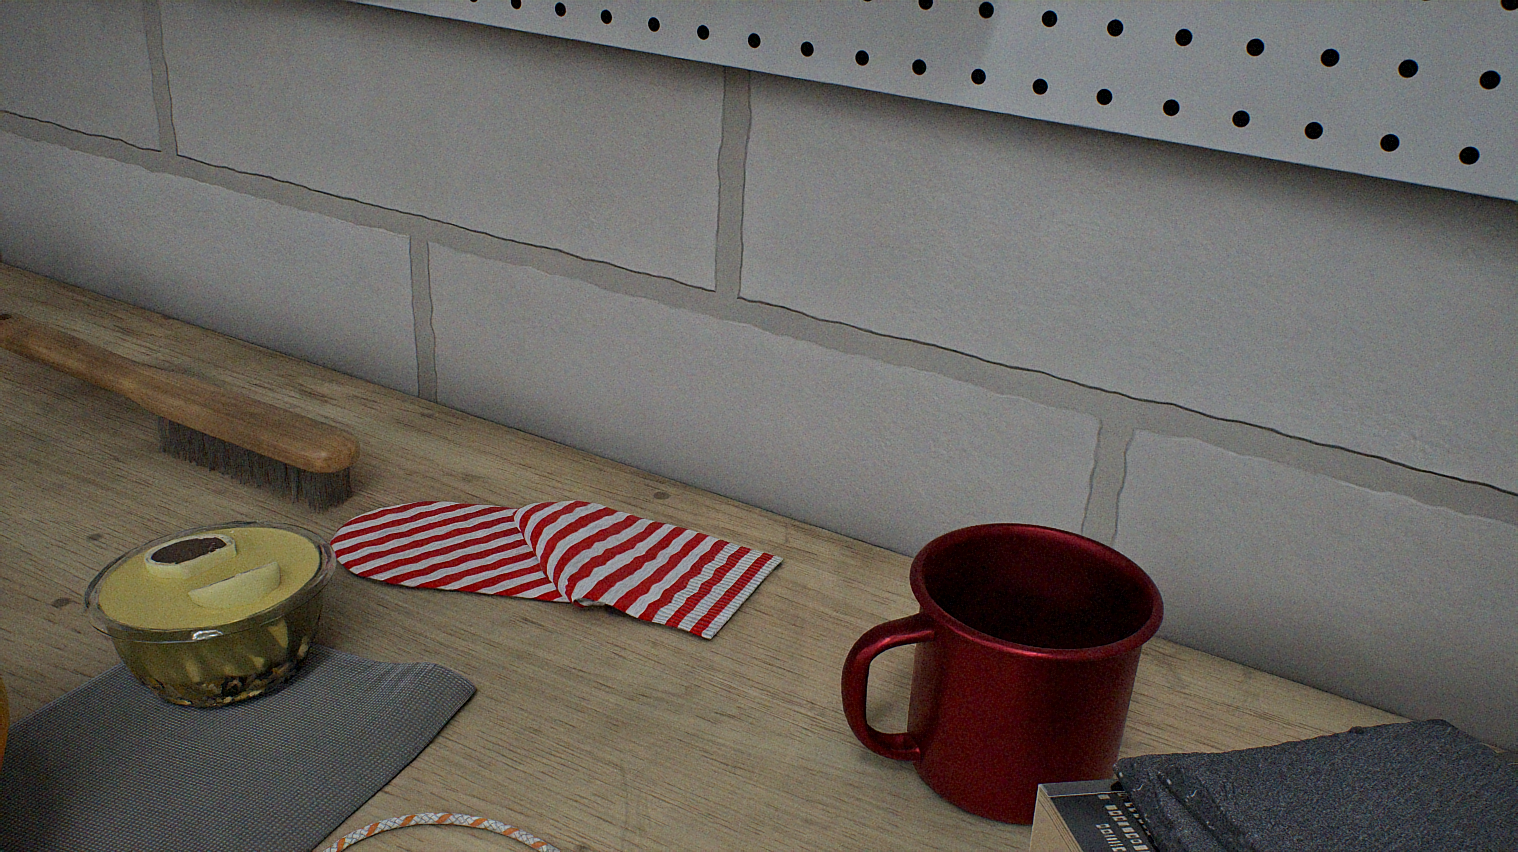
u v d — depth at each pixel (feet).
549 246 2.390
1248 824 1.194
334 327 2.732
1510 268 1.667
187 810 1.618
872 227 2.071
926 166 1.993
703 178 2.187
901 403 2.153
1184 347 1.899
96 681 1.824
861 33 1.886
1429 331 1.737
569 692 1.868
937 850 1.634
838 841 1.639
